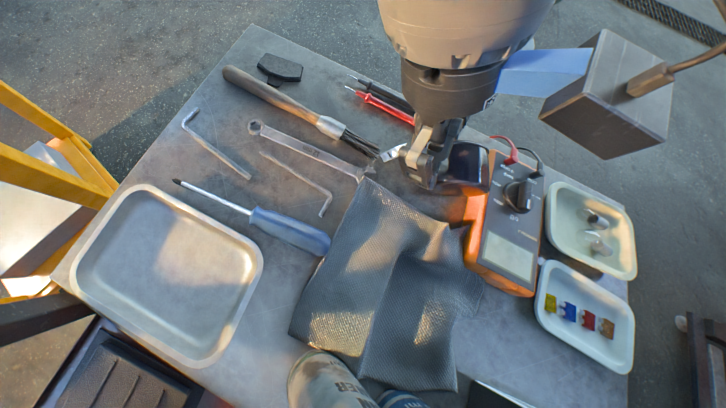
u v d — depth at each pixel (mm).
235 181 328
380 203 327
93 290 254
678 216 1070
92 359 361
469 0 129
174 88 1132
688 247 1014
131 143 1017
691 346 822
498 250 283
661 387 798
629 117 129
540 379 263
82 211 696
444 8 138
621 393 261
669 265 976
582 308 292
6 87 622
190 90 1134
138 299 266
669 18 1699
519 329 283
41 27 1214
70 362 374
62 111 1048
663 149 1216
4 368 706
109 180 821
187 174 327
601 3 1678
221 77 389
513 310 290
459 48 153
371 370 257
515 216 301
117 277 273
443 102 201
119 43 1208
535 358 271
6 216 651
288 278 289
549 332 283
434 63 171
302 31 1322
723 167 1204
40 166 427
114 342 387
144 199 303
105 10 1284
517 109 1235
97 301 242
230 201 318
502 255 281
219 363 252
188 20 1295
